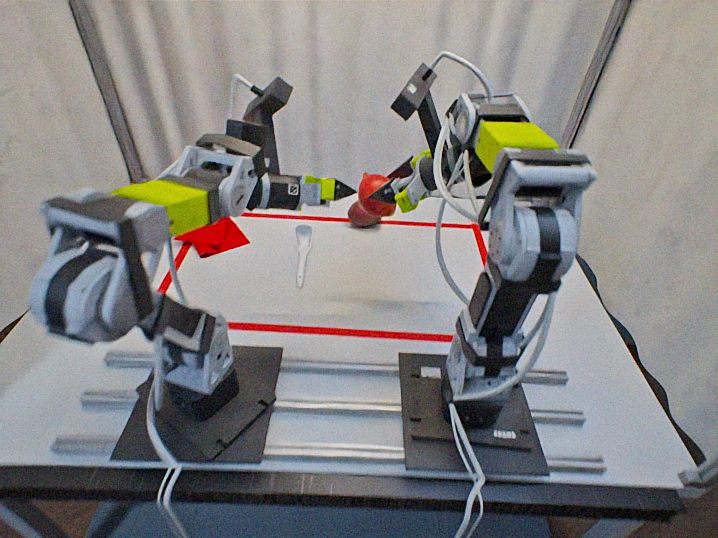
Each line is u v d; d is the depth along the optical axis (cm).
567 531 129.2
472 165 61.3
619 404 73.0
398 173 75.1
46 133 85.7
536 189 45.4
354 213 103.3
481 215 47.9
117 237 36.9
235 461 59.5
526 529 107.9
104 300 38.2
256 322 82.2
